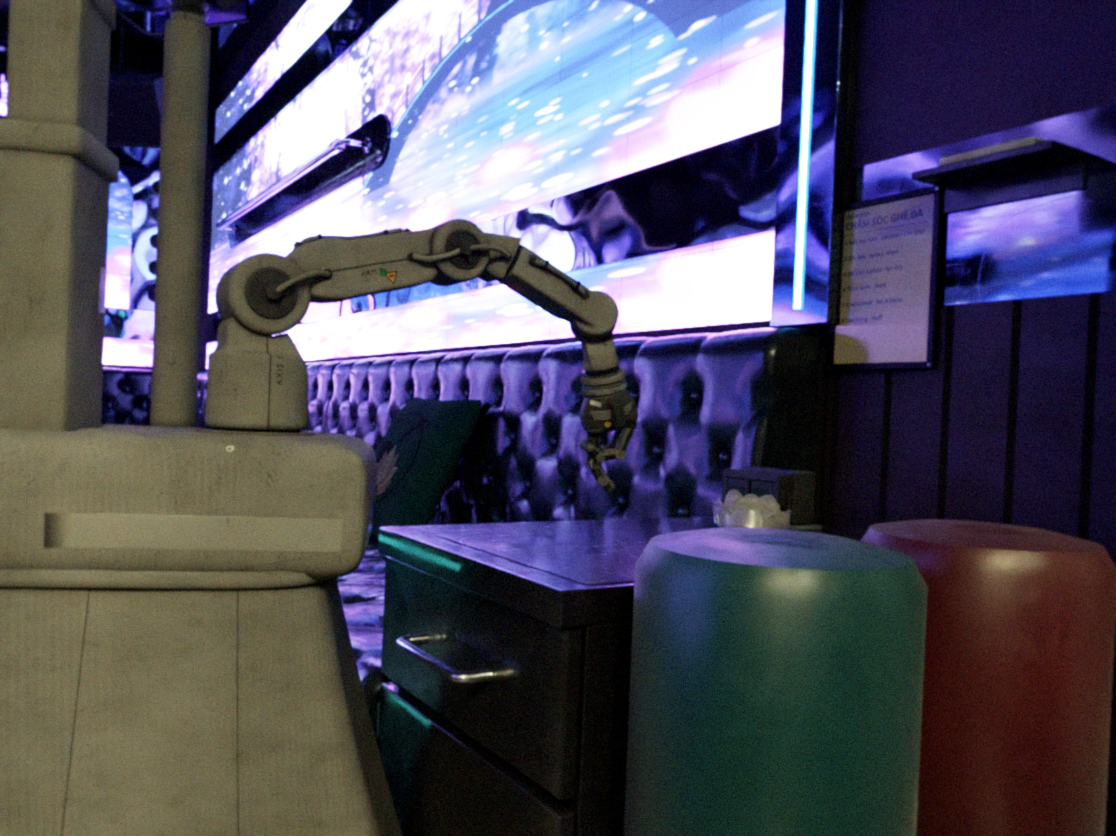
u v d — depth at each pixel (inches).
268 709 34.84
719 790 26.59
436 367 106.72
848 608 25.97
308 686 35.48
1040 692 31.98
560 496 81.37
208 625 34.33
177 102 42.43
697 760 27.00
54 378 35.35
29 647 33.26
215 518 34.70
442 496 100.98
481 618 37.93
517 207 103.64
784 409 62.36
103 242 39.05
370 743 42.02
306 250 38.55
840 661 25.96
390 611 46.28
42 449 33.74
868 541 36.75
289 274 37.74
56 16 35.50
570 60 95.03
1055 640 32.01
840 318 63.24
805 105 64.53
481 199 111.31
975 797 32.40
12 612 33.27
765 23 71.08
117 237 239.37
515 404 89.48
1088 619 32.36
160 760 33.71
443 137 121.24
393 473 94.39
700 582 27.19
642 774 28.91
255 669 34.75
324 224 163.23
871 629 26.20
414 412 98.87
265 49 202.92
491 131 109.62
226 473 34.77
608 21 89.34
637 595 30.04
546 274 44.56
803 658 25.91
